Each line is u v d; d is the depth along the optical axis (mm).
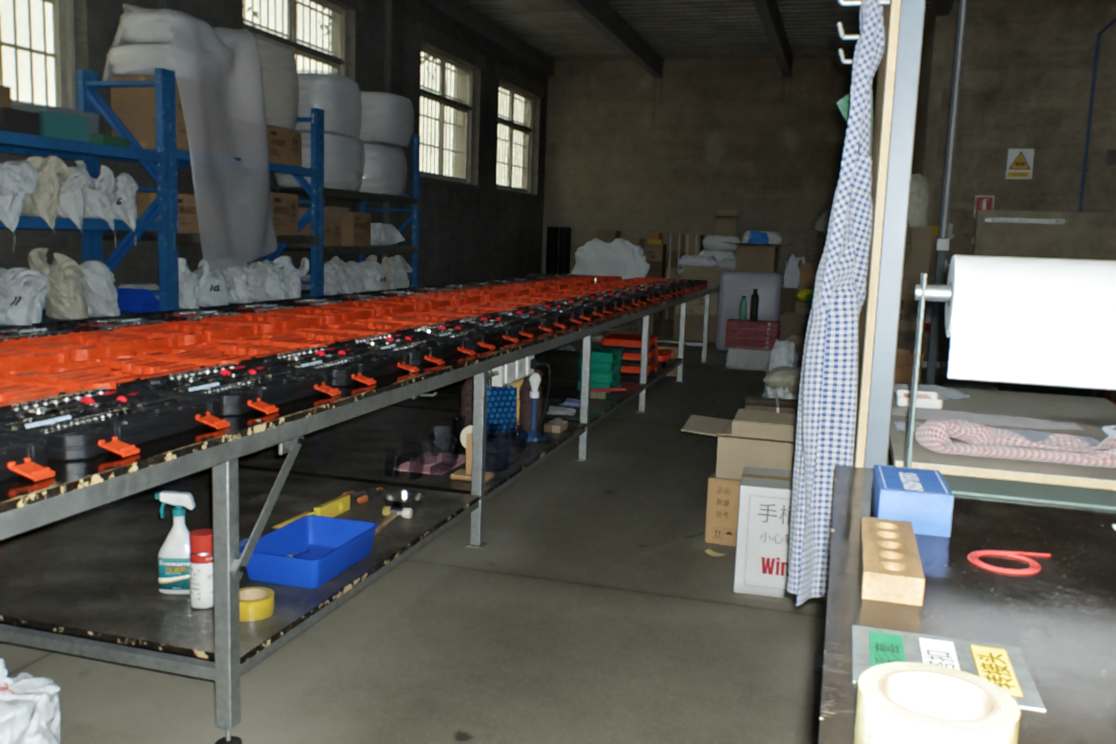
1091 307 1409
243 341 3169
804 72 13965
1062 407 2368
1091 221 7917
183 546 2568
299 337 3426
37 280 4893
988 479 1575
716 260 13037
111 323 3677
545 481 4703
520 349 3731
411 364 3055
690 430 3843
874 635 928
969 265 1467
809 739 2341
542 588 3279
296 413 2217
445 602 3125
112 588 2606
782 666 2740
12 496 1481
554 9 11616
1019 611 1016
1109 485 1622
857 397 2037
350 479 3853
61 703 2388
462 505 3514
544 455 4441
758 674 2684
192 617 2433
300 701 2440
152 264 6780
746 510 3259
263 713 2373
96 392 2128
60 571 2718
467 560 3532
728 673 2684
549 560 3563
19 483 1555
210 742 2232
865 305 1930
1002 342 1448
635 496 4488
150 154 5664
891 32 1669
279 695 2468
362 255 9406
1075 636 955
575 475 4841
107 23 6216
